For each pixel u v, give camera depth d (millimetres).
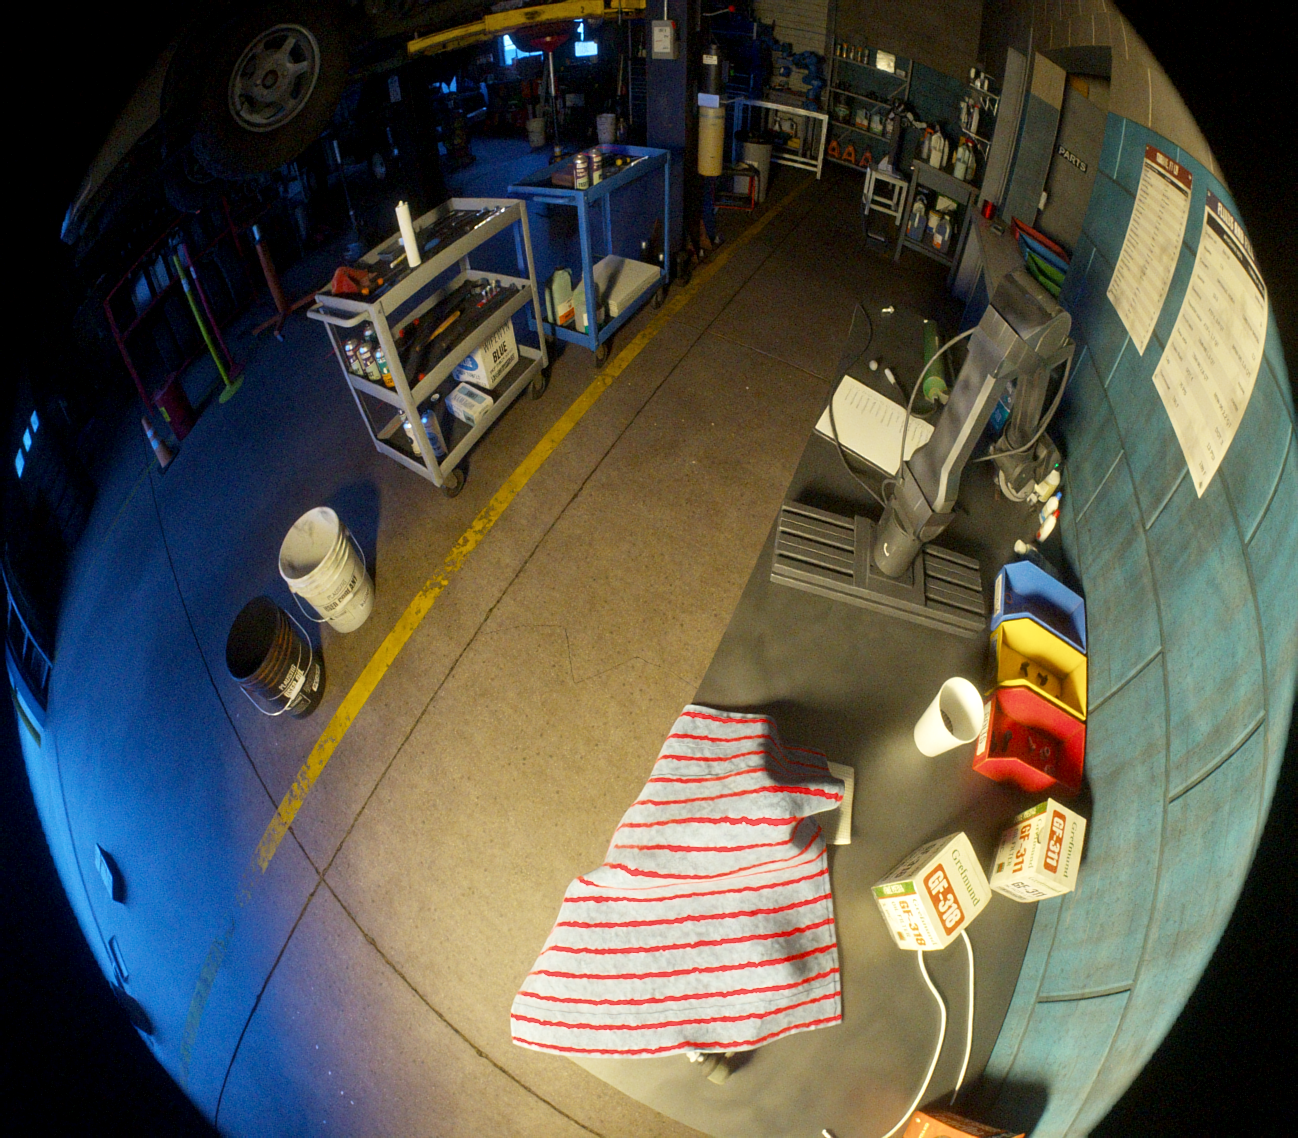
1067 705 563
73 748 1001
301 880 1132
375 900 1147
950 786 548
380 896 1157
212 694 1451
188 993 670
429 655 1616
